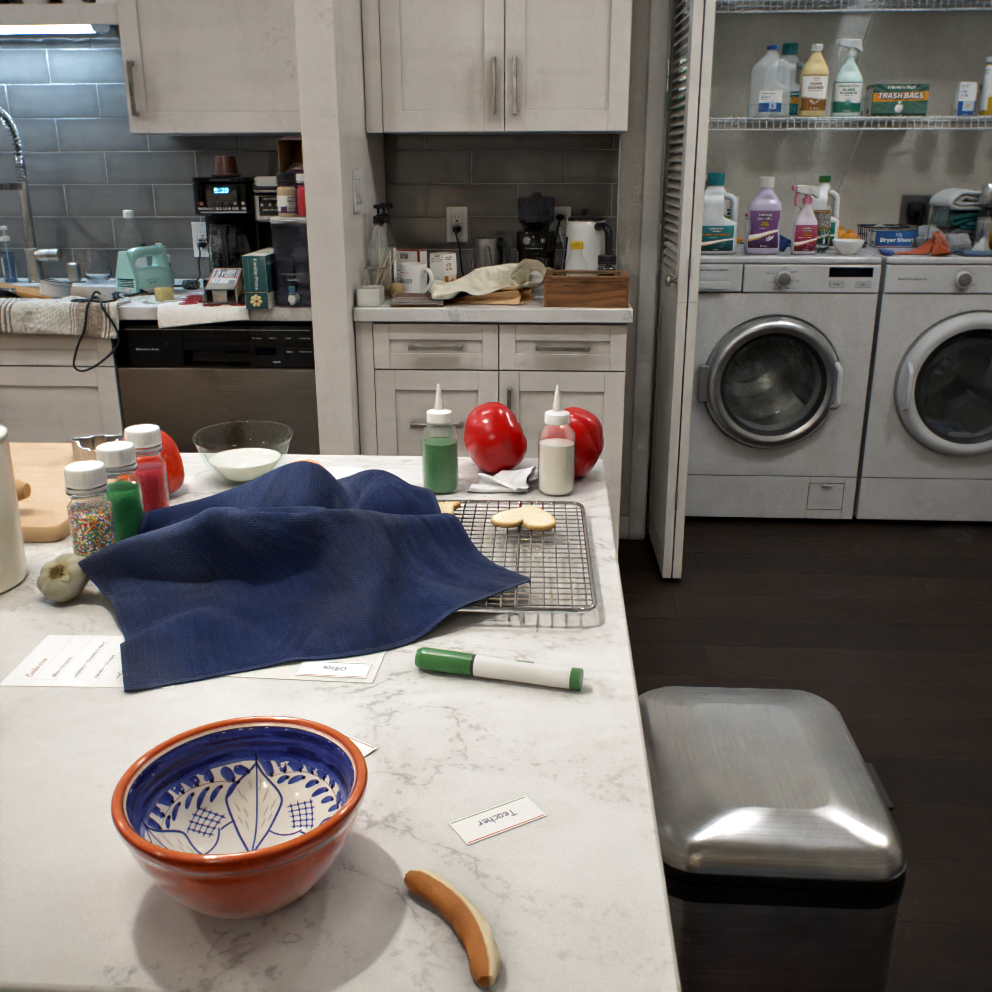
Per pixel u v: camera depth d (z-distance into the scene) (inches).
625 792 26.27
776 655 110.98
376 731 29.11
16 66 130.26
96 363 116.19
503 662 31.69
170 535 36.63
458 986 20.14
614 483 116.72
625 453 141.45
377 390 115.07
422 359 113.63
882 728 96.74
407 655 33.55
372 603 34.67
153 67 117.17
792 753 46.81
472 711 30.14
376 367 114.25
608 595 38.10
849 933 41.43
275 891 20.90
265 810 24.57
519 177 130.59
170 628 33.70
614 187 130.23
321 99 102.74
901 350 142.06
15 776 27.04
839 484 148.70
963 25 156.62
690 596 125.96
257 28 115.15
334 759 24.11
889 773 89.68
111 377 116.59
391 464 54.49
